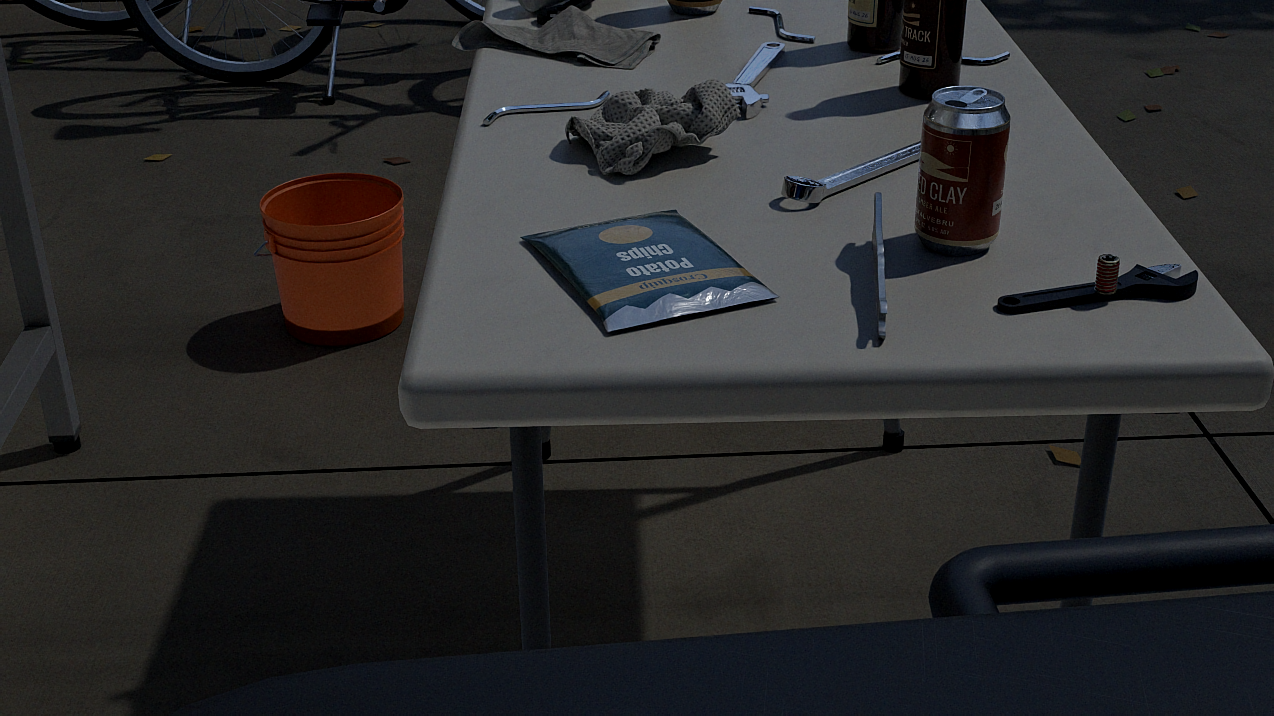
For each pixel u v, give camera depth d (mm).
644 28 1801
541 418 1079
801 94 1586
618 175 1393
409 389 1069
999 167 1199
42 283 2275
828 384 1073
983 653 346
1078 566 411
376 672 342
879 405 1081
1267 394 1088
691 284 1159
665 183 1375
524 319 1141
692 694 334
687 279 1167
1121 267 1211
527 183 1378
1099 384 1077
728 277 1172
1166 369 1077
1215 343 1097
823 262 1224
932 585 407
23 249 2247
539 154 1442
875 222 1207
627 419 1083
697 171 1400
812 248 1248
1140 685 336
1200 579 415
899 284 1187
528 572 1259
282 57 3973
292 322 2723
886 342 1103
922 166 1216
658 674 340
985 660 343
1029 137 1469
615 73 1653
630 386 1070
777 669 341
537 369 1074
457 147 1468
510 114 1541
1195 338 1104
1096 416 1208
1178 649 346
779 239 1264
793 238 1266
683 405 1076
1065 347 1094
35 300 2285
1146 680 337
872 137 1473
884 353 1089
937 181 1204
